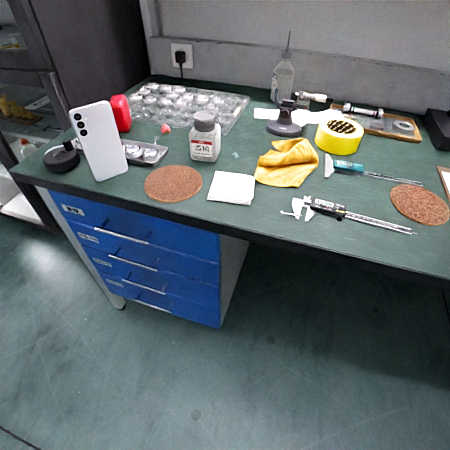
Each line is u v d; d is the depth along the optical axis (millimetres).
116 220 646
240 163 628
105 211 633
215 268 659
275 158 623
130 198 536
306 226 493
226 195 538
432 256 449
